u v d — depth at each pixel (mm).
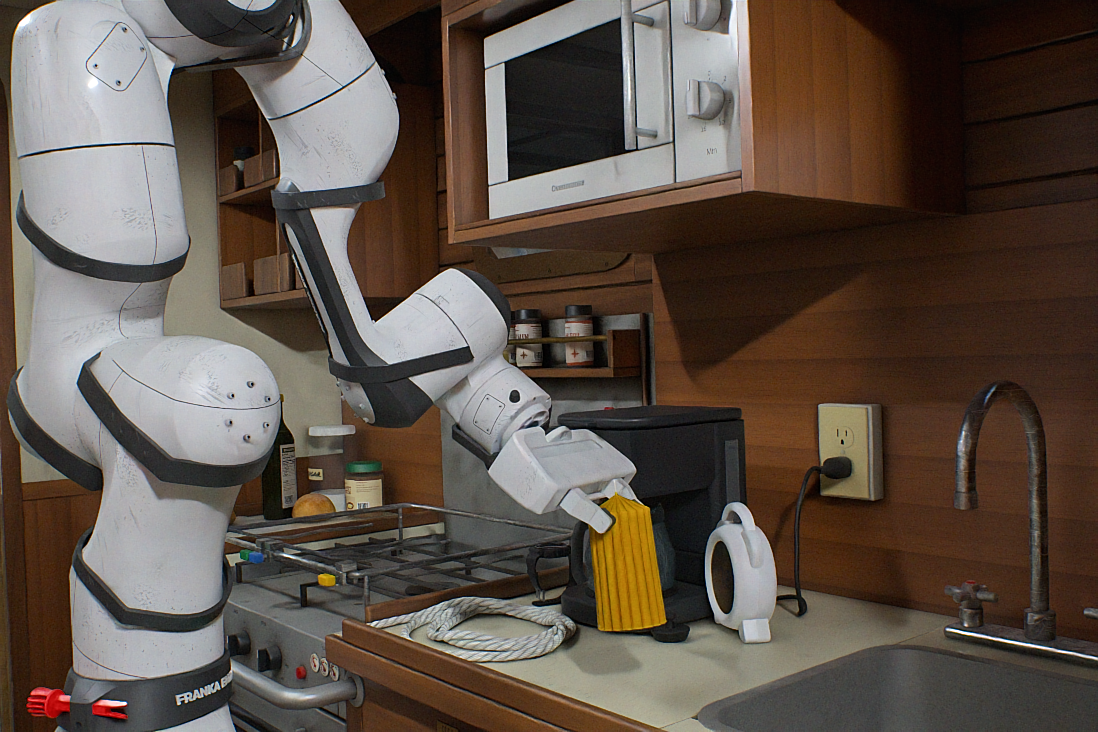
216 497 761
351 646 1262
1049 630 1125
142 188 752
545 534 1915
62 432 777
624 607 1003
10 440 2035
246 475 755
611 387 1766
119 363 752
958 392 1285
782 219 1264
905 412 1342
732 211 1175
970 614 1191
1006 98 1236
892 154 1178
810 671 1100
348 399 1008
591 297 1815
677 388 1649
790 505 1488
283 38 828
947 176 1252
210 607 796
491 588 1461
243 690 1644
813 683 1089
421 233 2141
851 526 1410
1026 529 1224
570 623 1295
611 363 1657
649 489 1259
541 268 1905
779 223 1305
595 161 1268
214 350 735
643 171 1205
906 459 1343
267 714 1578
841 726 1115
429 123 2155
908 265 1331
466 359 1015
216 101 2282
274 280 2088
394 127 936
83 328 783
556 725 970
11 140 2043
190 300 2267
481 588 1450
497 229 1349
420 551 1849
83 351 783
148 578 758
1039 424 1123
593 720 924
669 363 1660
